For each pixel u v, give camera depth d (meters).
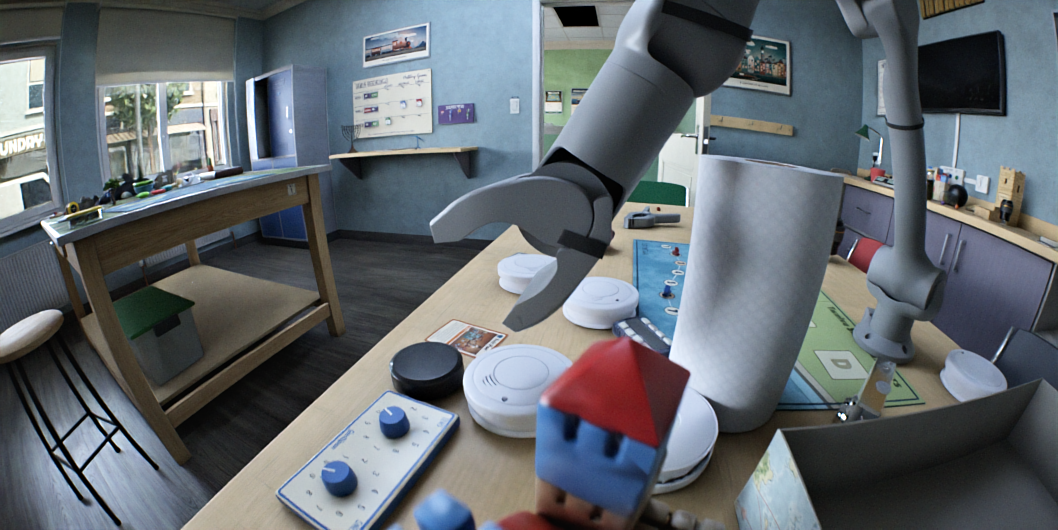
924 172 0.231
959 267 0.748
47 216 1.043
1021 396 0.100
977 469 0.111
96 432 0.655
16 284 0.764
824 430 0.157
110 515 0.382
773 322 0.221
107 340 0.552
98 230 0.512
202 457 0.802
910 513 0.120
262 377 1.301
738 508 0.182
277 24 2.854
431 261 2.810
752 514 0.161
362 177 3.157
